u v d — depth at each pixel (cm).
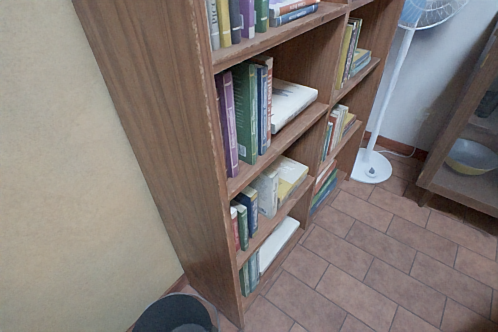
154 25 31.6
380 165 158.9
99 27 39.7
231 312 90.5
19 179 46.8
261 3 40.6
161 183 61.2
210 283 85.7
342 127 107.7
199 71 31.2
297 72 78.5
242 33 41.5
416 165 163.0
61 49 44.0
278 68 81.8
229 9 36.3
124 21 34.9
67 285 64.0
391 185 150.4
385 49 103.3
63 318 67.1
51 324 64.8
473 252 118.4
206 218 55.9
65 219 56.8
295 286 108.9
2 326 54.9
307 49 72.5
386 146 174.7
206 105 34.1
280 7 44.7
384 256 118.0
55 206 53.9
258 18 42.2
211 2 33.7
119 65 42.5
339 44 66.4
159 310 86.4
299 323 98.7
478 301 102.8
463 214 134.3
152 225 80.0
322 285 109.0
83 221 60.6
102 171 59.3
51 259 57.9
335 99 80.6
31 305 58.4
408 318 98.9
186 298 86.0
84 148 53.9
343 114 101.7
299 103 67.8
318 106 77.4
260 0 40.3
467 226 128.9
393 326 97.0
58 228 56.4
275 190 77.2
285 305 103.4
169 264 95.6
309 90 73.2
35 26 40.1
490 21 112.7
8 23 37.5
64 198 54.8
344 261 116.6
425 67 137.3
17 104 42.2
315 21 51.4
